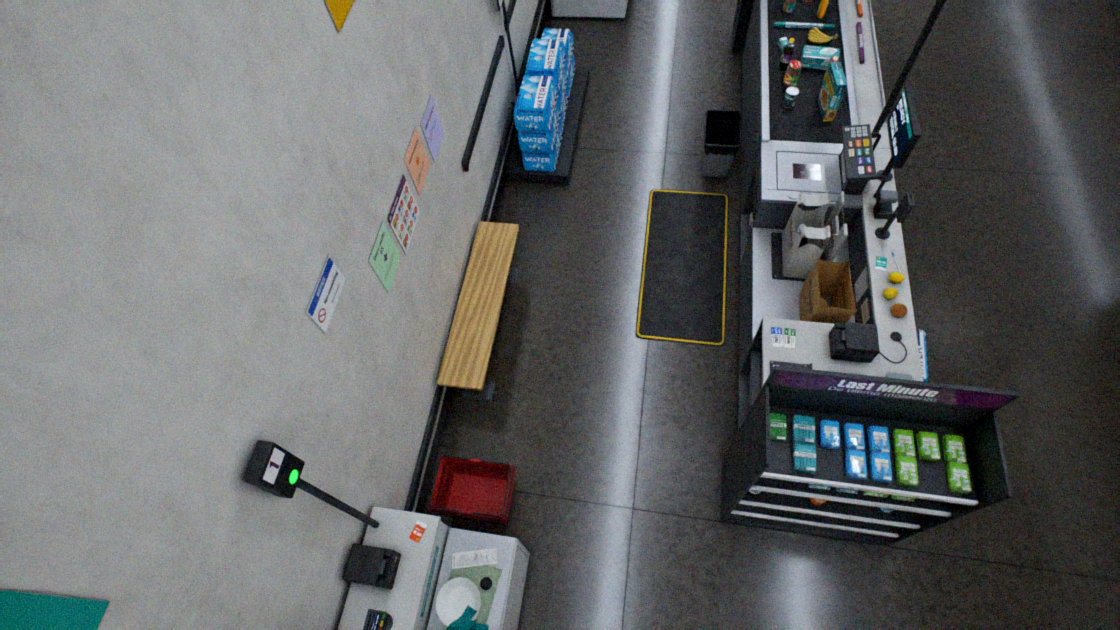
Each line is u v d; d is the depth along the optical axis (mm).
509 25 4670
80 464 1391
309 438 2360
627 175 4903
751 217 4367
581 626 3362
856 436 2680
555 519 3652
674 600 3382
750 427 2902
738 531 3526
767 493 3177
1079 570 3274
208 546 1845
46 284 1273
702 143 4996
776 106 3992
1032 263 4190
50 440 1314
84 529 1417
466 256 4138
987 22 5378
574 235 4662
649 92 5340
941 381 3846
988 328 3989
